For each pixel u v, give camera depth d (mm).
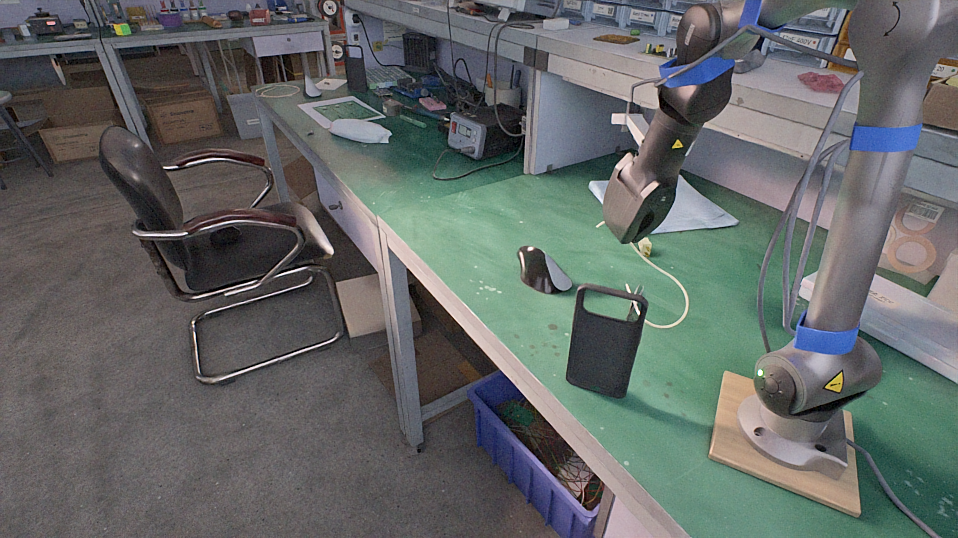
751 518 522
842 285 477
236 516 1336
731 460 567
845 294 478
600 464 610
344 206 1311
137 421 1590
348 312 1929
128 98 3072
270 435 1550
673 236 1002
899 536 507
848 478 550
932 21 359
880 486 553
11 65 3542
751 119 740
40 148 3527
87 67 5551
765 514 525
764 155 1096
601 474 616
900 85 394
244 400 1664
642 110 1338
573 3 1233
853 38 411
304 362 1812
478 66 1936
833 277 480
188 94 3630
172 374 1758
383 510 1353
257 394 1686
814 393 501
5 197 2889
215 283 1526
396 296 1159
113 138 1438
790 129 698
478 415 1425
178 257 1430
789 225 457
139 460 1474
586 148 1305
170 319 2004
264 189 1916
